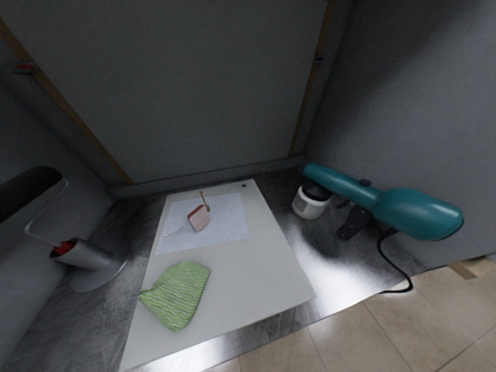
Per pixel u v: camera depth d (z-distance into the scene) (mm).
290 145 591
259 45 337
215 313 255
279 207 479
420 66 260
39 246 291
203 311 258
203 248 359
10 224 255
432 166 271
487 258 300
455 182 246
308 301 272
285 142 572
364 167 404
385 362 620
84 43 263
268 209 459
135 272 326
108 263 338
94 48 271
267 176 636
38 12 225
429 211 205
